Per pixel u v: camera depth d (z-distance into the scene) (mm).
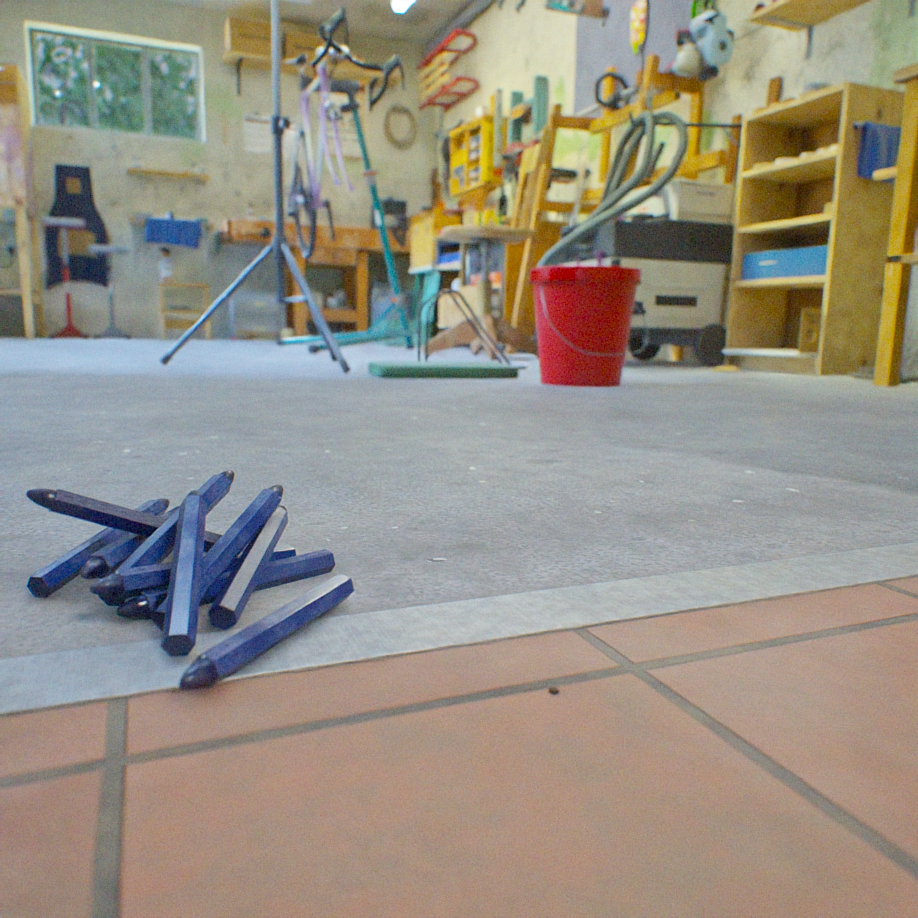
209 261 6036
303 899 190
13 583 412
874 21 2641
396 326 4937
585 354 1848
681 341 3135
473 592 411
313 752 255
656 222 2890
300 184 3837
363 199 6413
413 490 662
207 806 226
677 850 210
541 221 4130
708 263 2997
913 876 202
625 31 3946
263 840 211
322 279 6392
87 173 5597
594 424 1143
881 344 2092
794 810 229
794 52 2963
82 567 377
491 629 356
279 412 1218
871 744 267
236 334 5834
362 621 363
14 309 5584
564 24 4514
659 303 2925
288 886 194
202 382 1785
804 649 346
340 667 319
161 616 348
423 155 6545
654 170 3451
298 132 3969
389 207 5981
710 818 225
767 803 232
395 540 508
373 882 196
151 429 1001
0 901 187
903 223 2014
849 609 397
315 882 196
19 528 519
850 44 2730
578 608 385
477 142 5303
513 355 3866
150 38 5630
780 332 3064
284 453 837
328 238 5739
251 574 377
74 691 289
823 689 307
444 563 461
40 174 5507
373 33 6149
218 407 1272
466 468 770
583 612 380
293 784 237
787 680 315
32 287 5602
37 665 311
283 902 189
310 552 434
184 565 355
